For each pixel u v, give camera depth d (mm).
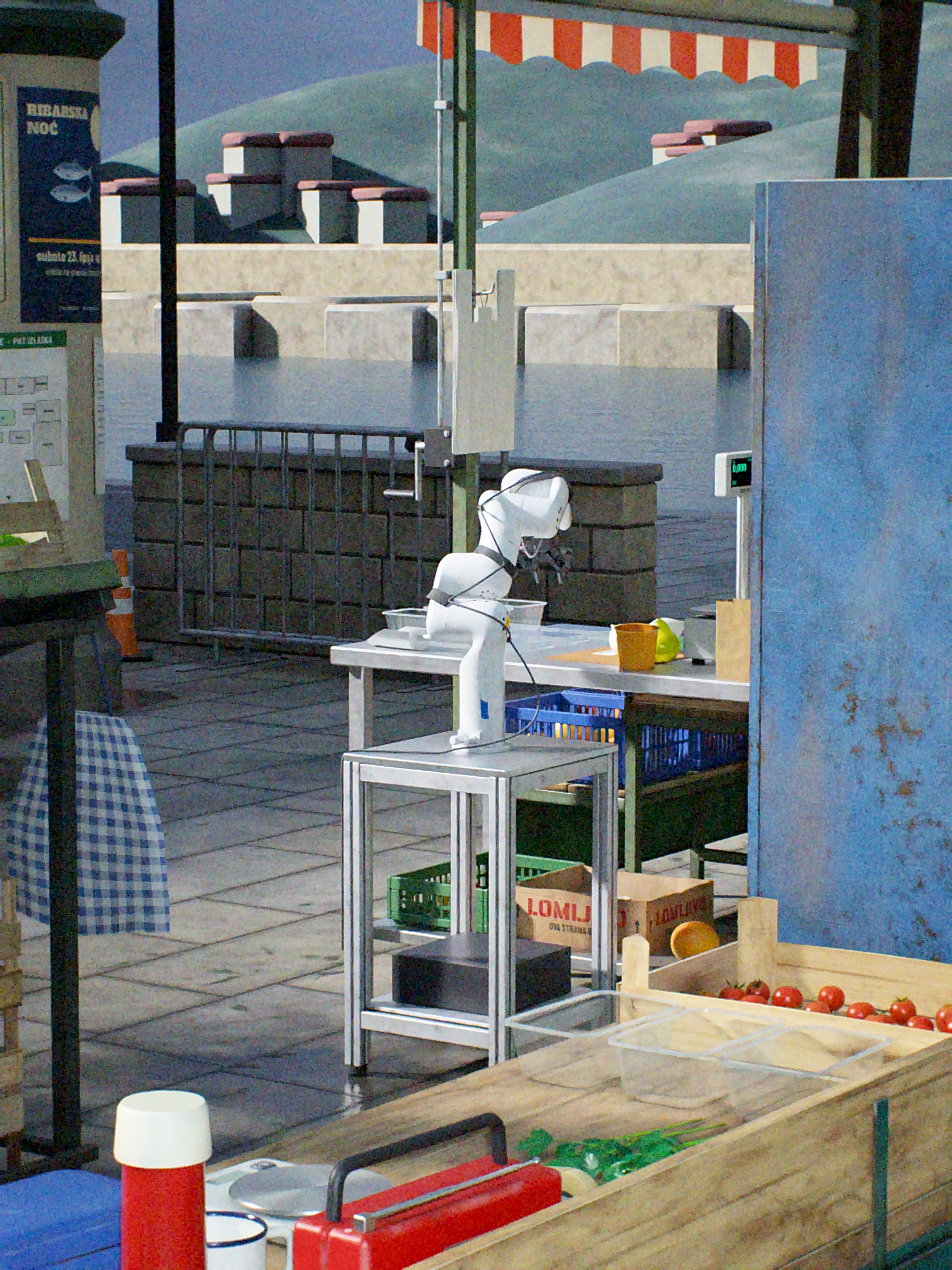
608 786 6893
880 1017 3519
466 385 7714
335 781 10639
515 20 8162
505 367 7840
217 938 8209
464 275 7676
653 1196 2596
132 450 14327
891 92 15037
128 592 13795
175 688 12893
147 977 7767
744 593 7194
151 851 5540
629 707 7656
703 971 3685
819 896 3821
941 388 3668
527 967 6794
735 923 8399
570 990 6943
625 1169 3026
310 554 13257
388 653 7196
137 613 14440
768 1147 2744
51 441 12005
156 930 5554
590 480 12957
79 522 12149
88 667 12154
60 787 5541
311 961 7944
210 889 8838
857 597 3755
